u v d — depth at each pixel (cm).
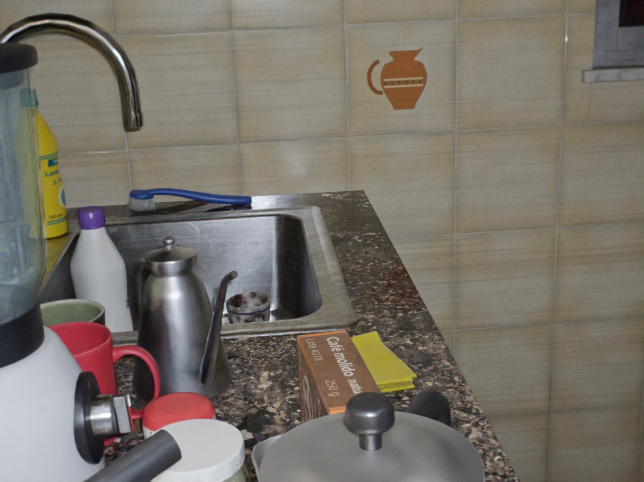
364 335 98.3
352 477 36.3
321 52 156.9
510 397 181.4
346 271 122.9
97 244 122.7
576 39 160.2
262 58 156.3
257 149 161.2
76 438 65.4
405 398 87.3
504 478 73.5
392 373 90.2
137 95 119.3
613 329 178.8
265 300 146.3
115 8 151.6
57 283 129.4
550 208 169.7
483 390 180.4
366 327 104.2
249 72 156.9
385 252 130.0
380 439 38.0
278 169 162.7
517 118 163.7
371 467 36.8
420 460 37.3
